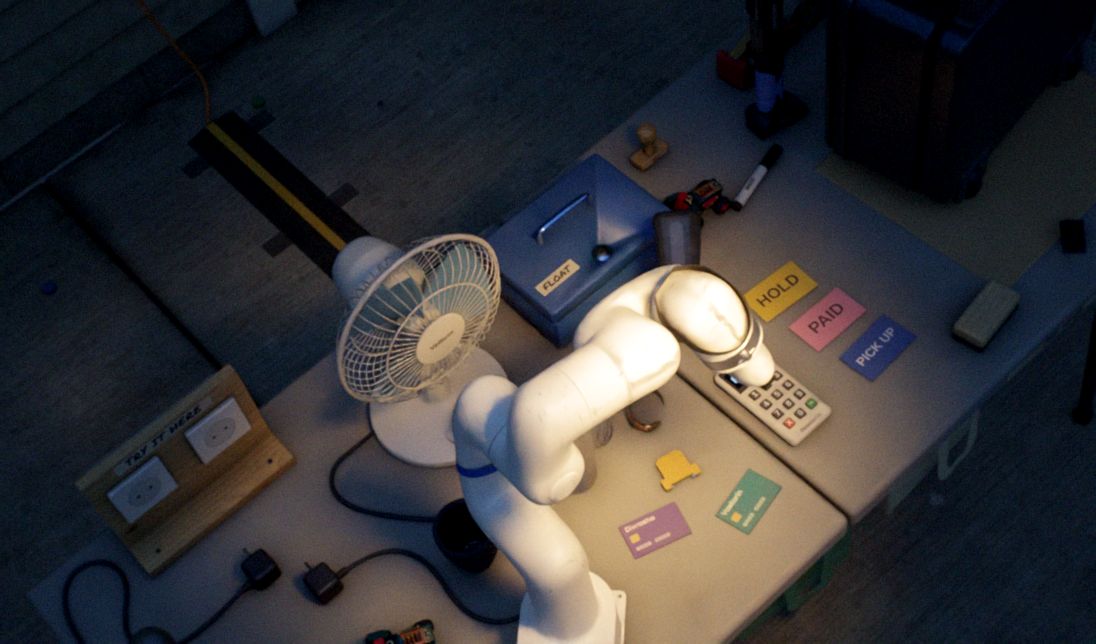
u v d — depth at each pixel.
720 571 2.069
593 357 1.624
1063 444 2.909
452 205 3.445
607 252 2.269
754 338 1.720
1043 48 2.248
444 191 3.470
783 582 2.055
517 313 2.350
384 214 3.459
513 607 2.084
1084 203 2.311
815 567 2.768
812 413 2.159
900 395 2.177
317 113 3.660
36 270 3.516
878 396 2.181
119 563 2.210
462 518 2.104
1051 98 2.429
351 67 3.727
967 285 2.261
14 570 3.089
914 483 2.867
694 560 2.084
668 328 1.704
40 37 3.414
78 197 3.622
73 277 3.489
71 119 3.634
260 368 3.275
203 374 3.288
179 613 2.152
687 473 2.149
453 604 2.099
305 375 2.344
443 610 2.097
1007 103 2.245
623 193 2.327
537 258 2.283
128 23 3.553
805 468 2.136
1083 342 3.023
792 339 2.254
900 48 2.083
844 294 2.281
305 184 3.537
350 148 3.583
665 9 3.683
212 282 3.422
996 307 2.194
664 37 3.633
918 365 2.199
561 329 2.262
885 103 2.190
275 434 2.293
